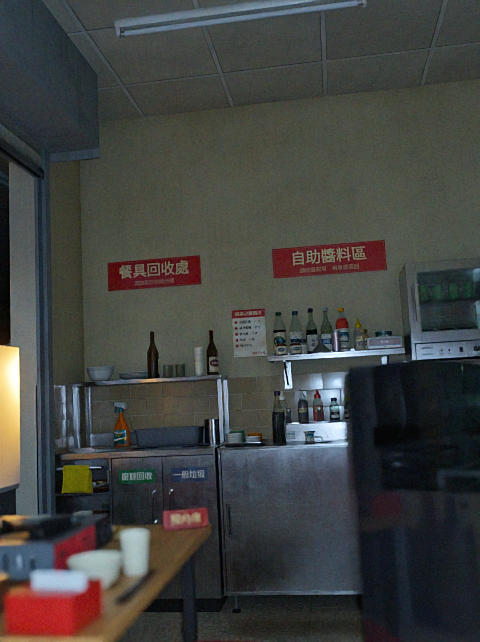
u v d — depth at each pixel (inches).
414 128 163.45
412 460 59.73
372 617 54.59
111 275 170.49
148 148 173.20
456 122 162.09
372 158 164.15
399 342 148.09
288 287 163.60
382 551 54.40
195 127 171.93
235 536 135.91
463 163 160.71
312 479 134.93
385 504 54.49
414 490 53.38
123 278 169.92
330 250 162.86
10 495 112.22
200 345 165.21
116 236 171.75
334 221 163.77
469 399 72.75
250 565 134.81
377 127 164.85
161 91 160.66
